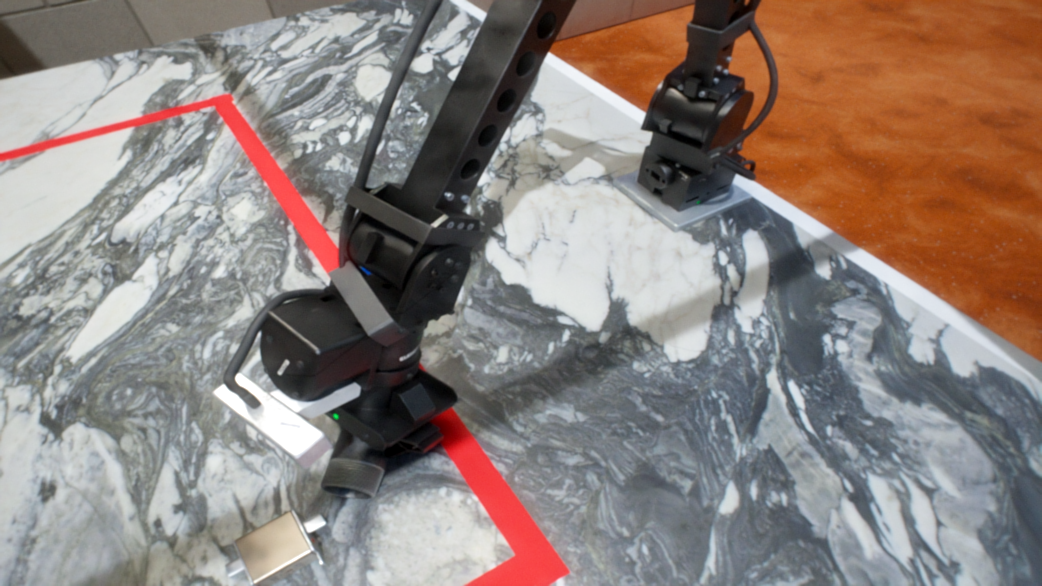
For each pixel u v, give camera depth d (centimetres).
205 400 58.2
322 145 87.4
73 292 68.5
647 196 75.7
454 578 46.6
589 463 52.8
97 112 95.3
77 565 48.0
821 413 55.6
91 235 75.1
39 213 78.4
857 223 182.2
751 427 54.8
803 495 50.4
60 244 74.1
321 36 112.0
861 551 47.2
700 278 67.6
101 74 104.0
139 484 52.5
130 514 50.7
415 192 37.9
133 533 49.6
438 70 102.0
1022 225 179.9
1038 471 51.3
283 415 39.0
